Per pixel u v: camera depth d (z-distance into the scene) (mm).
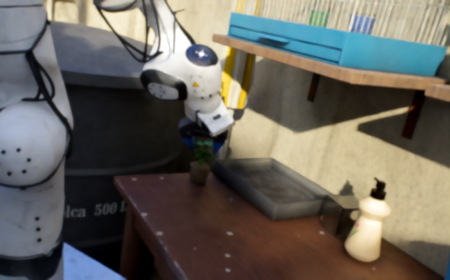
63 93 726
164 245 861
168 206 1025
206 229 951
